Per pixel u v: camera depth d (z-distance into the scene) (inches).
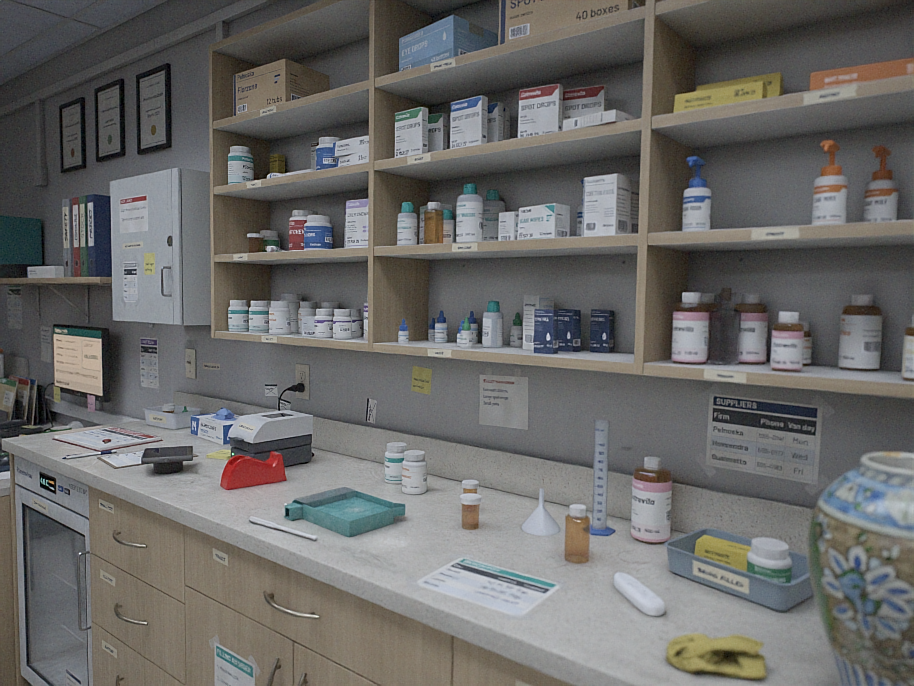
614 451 60.98
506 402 68.06
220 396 100.06
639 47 54.37
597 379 61.72
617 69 58.88
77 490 77.00
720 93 46.77
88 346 117.64
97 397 116.41
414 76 62.48
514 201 66.09
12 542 90.04
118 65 113.36
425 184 72.19
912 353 40.44
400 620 45.10
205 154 99.75
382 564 48.87
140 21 109.76
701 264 55.11
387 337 68.95
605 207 52.57
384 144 67.18
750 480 53.77
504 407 68.22
